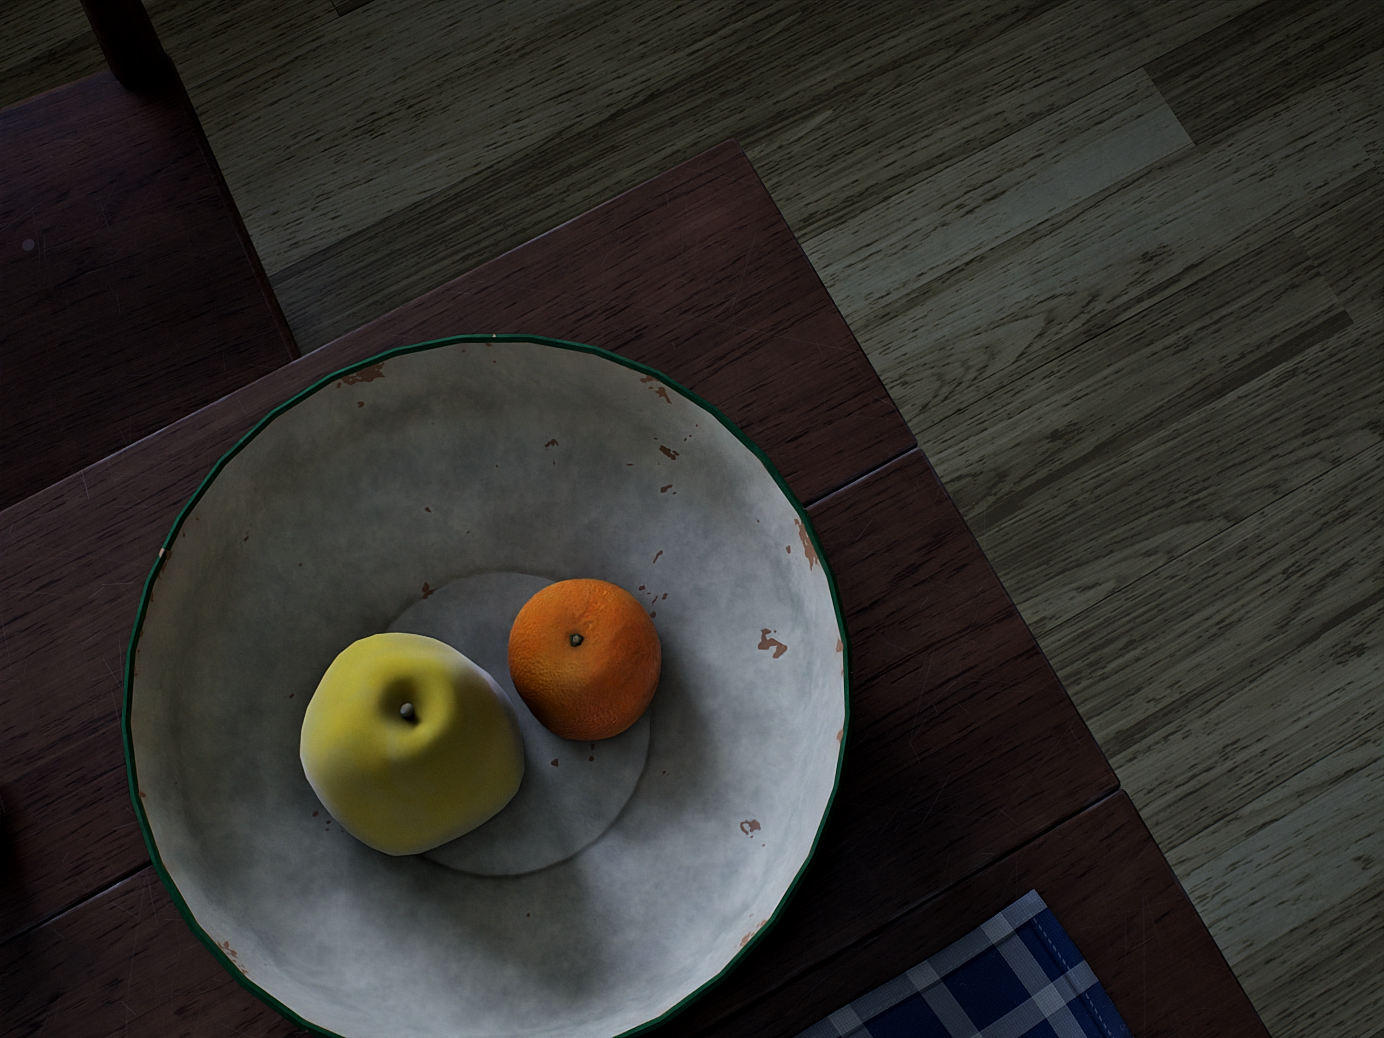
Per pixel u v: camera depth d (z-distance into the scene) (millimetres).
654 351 930
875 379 927
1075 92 1817
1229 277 1764
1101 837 865
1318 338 1748
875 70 1822
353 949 825
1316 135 1806
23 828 863
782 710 852
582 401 876
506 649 880
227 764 846
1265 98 1817
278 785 850
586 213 951
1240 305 1756
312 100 1808
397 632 882
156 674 825
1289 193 1789
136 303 1260
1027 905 855
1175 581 1682
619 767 865
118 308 1259
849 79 1819
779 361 929
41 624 889
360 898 837
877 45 1829
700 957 806
